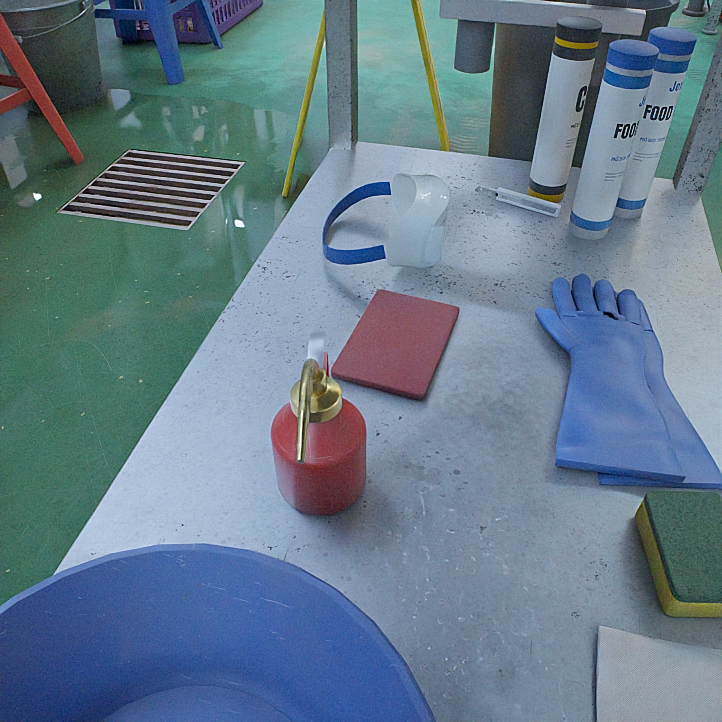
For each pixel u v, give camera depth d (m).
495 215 0.894
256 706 0.428
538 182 0.901
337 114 1.007
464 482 0.567
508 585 0.495
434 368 0.660
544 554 0.515
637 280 0.784
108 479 0.813
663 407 0.625
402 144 1.512
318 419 0.486
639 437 0.583
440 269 0.800
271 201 1.319
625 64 0.696
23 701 0.389
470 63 0.958
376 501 0.553
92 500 0.790
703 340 0.703
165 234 1.231
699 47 2.072
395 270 0.799
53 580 0.391
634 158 0.831
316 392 0.481
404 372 0.655
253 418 0.622
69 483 0.809
